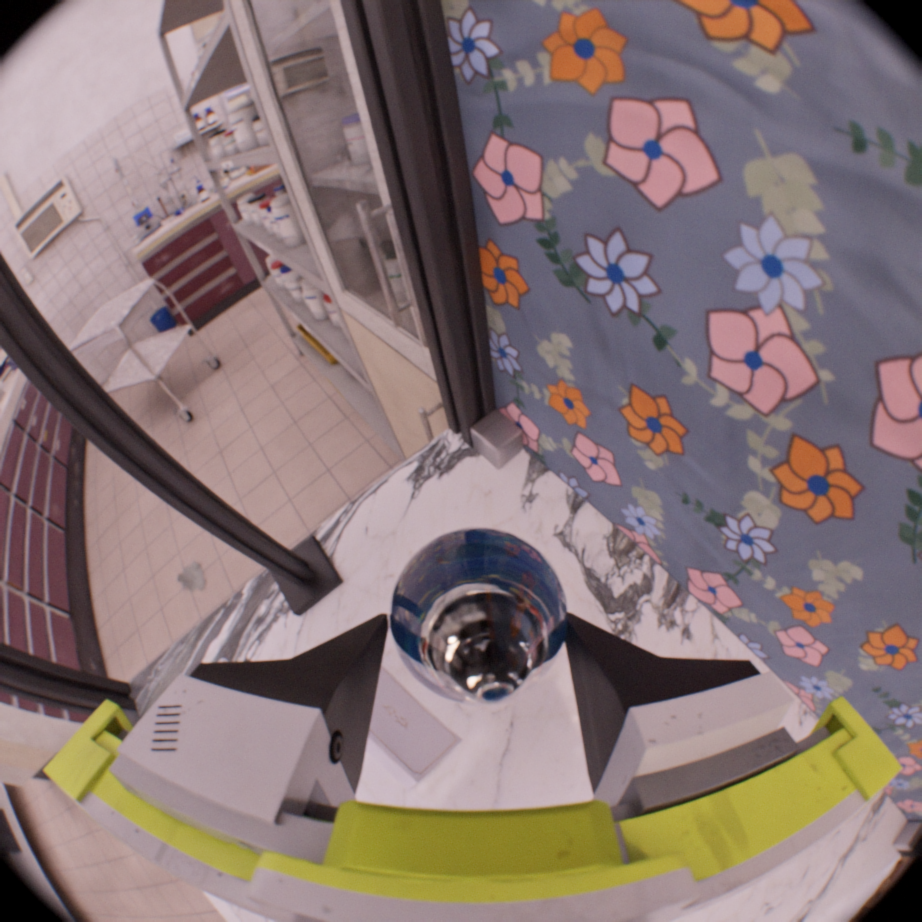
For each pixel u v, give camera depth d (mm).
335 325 1230
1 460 932
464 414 363
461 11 99
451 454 410
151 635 1211
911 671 87
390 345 676
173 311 2223
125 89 1013
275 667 77
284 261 927
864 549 117
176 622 1241
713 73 62
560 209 170
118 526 1561
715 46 52
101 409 129
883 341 74
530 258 214
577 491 362
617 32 72
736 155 82
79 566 1362
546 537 346
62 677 195
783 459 148
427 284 267
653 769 50
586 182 145
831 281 83
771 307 113
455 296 260
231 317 2484
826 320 94
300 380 1905
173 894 459
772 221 90
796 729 194
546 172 158
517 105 135
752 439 160
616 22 68
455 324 278
